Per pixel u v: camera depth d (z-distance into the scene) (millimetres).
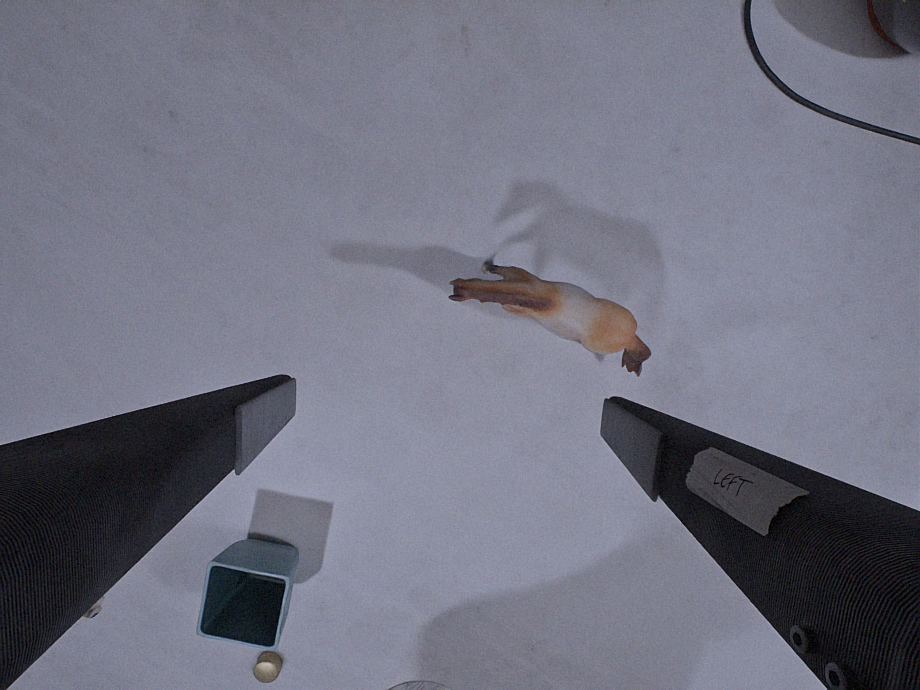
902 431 607
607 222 571
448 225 570
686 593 637
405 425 604
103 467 59
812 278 581
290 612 639
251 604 597
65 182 562
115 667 649
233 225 570
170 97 550
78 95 549
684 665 652
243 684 653
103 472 58
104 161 559
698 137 558
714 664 652
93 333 587
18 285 578
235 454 91
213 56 544
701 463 79
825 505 59
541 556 629
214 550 626
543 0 537
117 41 541
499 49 544
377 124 555
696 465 80
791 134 558
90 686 653
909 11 457
